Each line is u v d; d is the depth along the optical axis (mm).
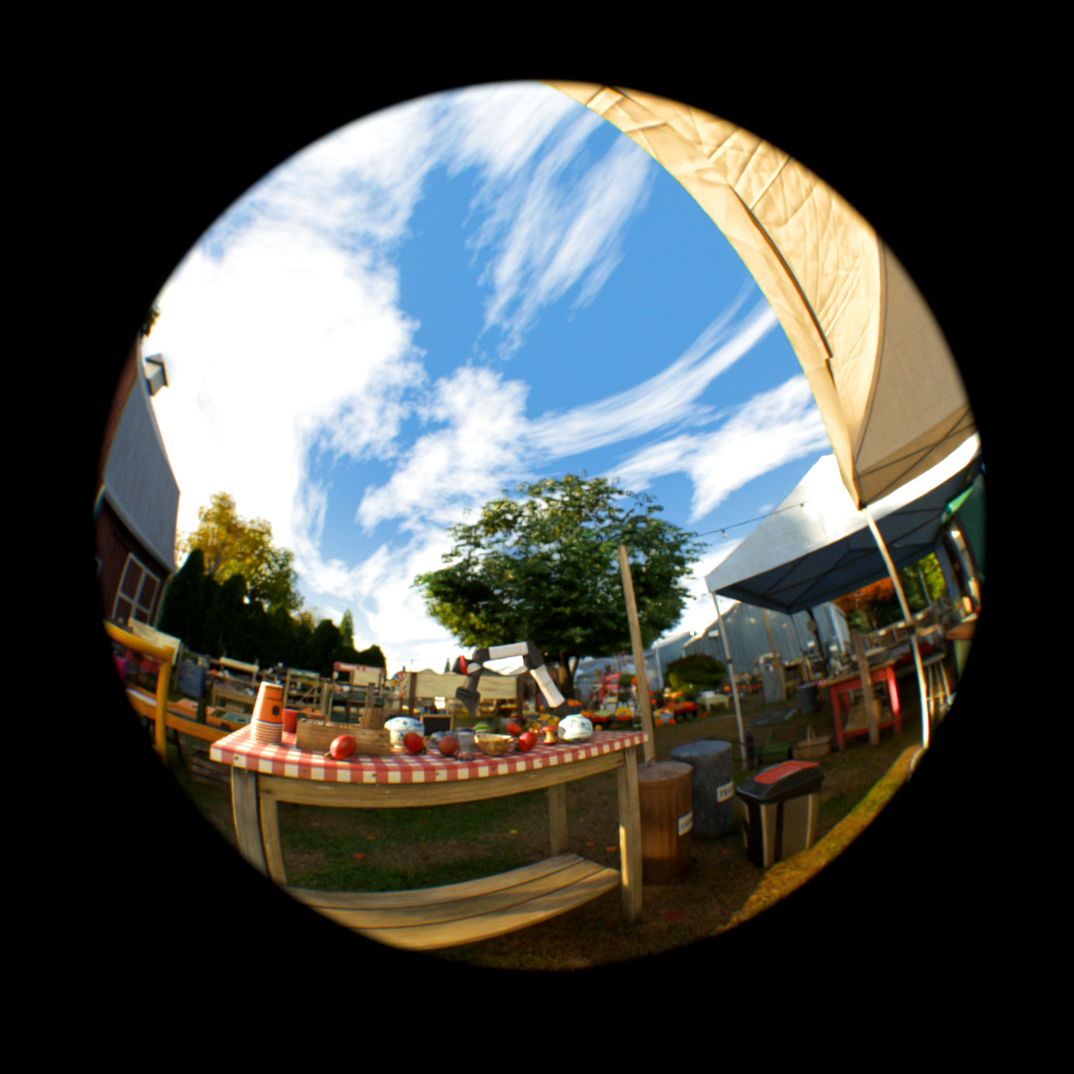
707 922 497
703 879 836
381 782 545
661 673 19486
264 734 530
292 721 748
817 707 3747
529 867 930
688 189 486
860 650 1908
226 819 808
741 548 3201
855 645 1964
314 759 513
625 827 882
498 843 1503
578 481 11865
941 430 978
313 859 861
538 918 562
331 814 1519
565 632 10931
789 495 2857
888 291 790
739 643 15029
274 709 583
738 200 372
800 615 12766
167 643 3736
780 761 2181
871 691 1687
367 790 548
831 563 5063
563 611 10315
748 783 1107
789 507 2575
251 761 397
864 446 1402
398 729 820
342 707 6000
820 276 678
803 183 432
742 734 2530
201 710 1353
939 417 974
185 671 3972
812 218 524
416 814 1876
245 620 9259
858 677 1941
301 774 452
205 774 1131
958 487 1816
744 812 1026
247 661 8585
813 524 2573
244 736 509
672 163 411
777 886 548
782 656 12780
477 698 1114
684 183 469
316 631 11222
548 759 814
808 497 2671
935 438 1025
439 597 12237
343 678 10936
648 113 246
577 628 10681
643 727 2845
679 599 11846
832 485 2467
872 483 1423
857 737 1887
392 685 7168
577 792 2566
